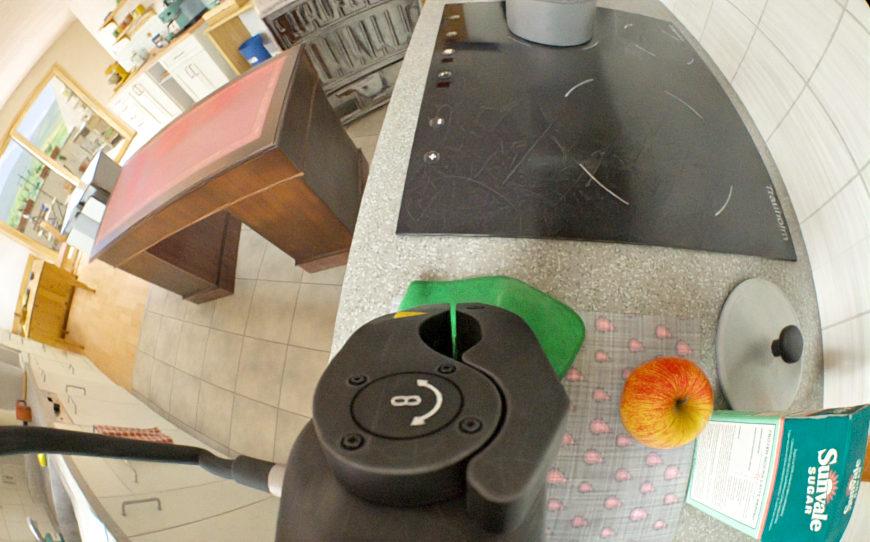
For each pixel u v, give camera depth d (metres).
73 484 0.300
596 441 0.217
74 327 1.967
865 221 0.089
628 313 0.248
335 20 1.109
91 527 0.251
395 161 0.356
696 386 0.157
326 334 1.290
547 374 0.071
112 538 0.240
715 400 0.198
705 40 0.333
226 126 0.762
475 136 0.341
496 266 0.288
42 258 1.820
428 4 0.518
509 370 0.075
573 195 0.292
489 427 0.055
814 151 0.160
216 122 0.796
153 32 1.643
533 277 0.278
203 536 0.458
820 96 0.116
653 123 0.303
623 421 0.197
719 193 0.256
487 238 0.300
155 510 0.451
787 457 0.078
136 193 0.818
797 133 0.185
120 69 1.717
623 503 0.190
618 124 0.312
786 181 0.232
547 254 0.282
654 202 0.271
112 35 1.414
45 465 0.340
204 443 1.219
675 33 0.367
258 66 0.885
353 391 0.071
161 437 0.865
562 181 0.299
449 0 0.511
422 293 0.282
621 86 0.333
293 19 1.009
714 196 0.256
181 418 1.294
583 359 0.243
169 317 1.549
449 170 0.330
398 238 0.319
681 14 0.373
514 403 0.062
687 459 0.187
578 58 0.366
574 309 0.260
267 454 1.150
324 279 1.383
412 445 0.052
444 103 0.371
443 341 0.135
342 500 0.050
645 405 0.170
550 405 0.059
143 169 0.874
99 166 1.008
